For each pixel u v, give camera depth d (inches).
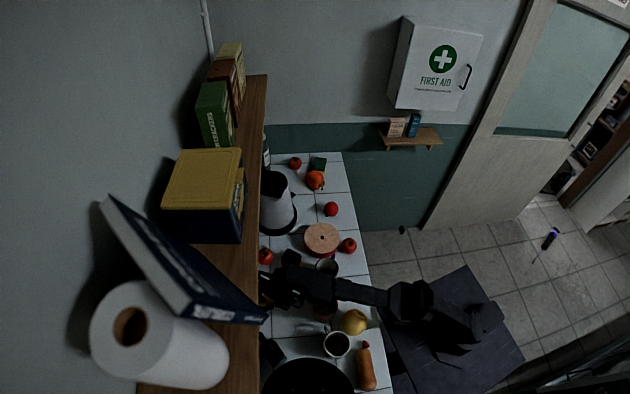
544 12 33.25
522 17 35.19
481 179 65.89
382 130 51.37
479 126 51.90
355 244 39.77
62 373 8.41
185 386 11.34
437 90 41.22
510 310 65.41
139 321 9.69
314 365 23.85
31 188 8.34
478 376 28.28
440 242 80.19
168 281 9.35
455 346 28.71
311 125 50.41
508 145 57.09
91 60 11.94
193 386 11.99
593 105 49.36
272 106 46.28
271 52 38.83
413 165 61.78
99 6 11.84
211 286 12.98
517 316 64.12
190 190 18.15
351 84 44.69
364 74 43.43
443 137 55.97
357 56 40.84
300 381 22.53
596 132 116.00
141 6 16.57
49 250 9.12
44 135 9.05
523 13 35.26
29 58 7.76
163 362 8.19
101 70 12.97
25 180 8.02
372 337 32.86
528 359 55.99
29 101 8.05
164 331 8.76
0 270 6.52
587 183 79.68
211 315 10.64
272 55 39.23
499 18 36.19
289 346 31.70
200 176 19.06
